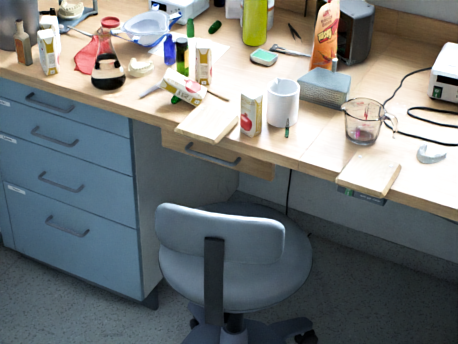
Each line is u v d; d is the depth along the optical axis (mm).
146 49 2267
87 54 2221
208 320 1885
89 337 2540
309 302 2659
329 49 2114
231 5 2376
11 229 2631
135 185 2262
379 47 2286
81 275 2586
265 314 2618
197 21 2392
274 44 2268
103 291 2688
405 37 2323
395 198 1825
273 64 2212
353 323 2593
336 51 2155
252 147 1937
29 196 2491
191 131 1943
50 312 2617
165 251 2022
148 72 2165
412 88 2128
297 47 2283
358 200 2734
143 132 2212
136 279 2467
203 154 2022
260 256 1765
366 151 1919
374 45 2295
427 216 2640
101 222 2399
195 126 1958
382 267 2784
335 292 2694
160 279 2585
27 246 2637
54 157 2339
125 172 2236
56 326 2573
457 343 2535
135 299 2641
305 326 2428
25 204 2522
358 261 2805
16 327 2568
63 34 2327
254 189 2923
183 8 2328
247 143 1939
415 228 2687
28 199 2501
